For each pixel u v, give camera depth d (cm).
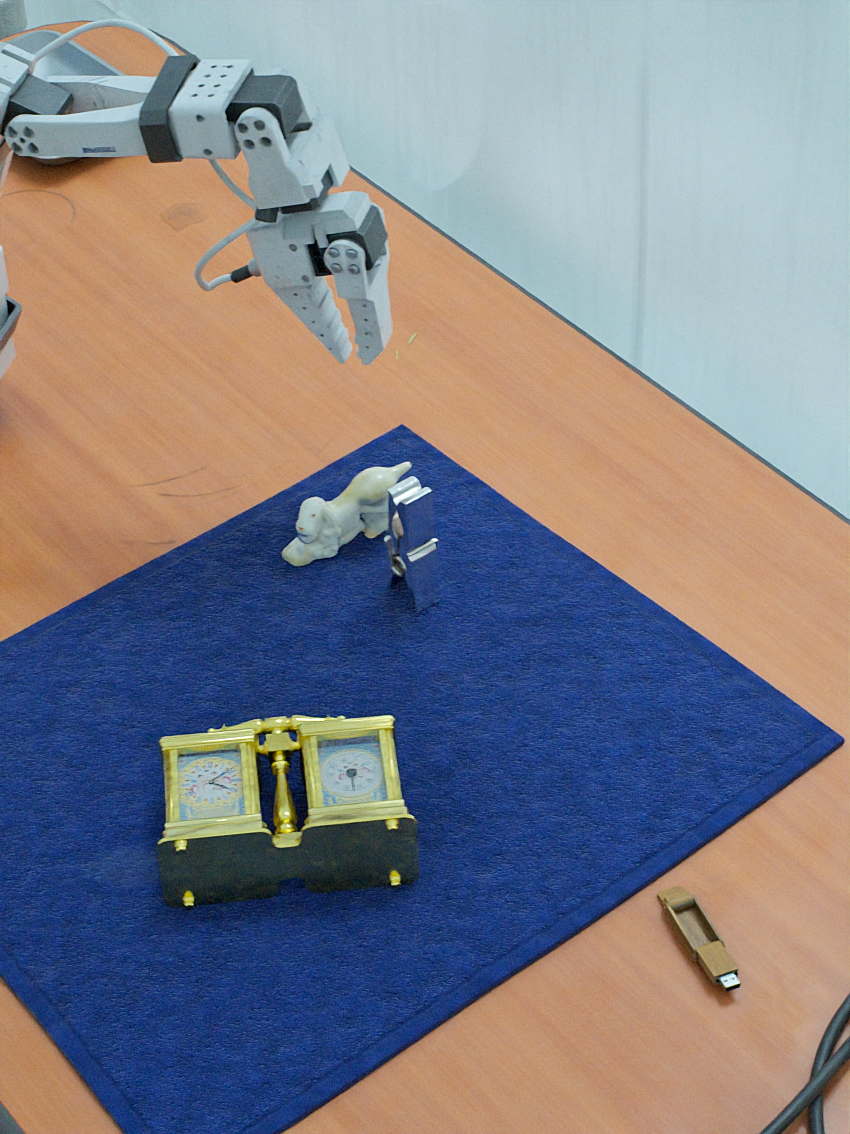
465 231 167.0
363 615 135.0
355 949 117.6
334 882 119.8
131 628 134.7
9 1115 111.5
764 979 116.1
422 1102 111.4
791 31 130.7
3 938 118.6
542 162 155.6
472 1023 114.6
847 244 134.8
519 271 163.5
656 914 119.2
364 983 116.0
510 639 133.3
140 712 129.9
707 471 144.0
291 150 129.5
